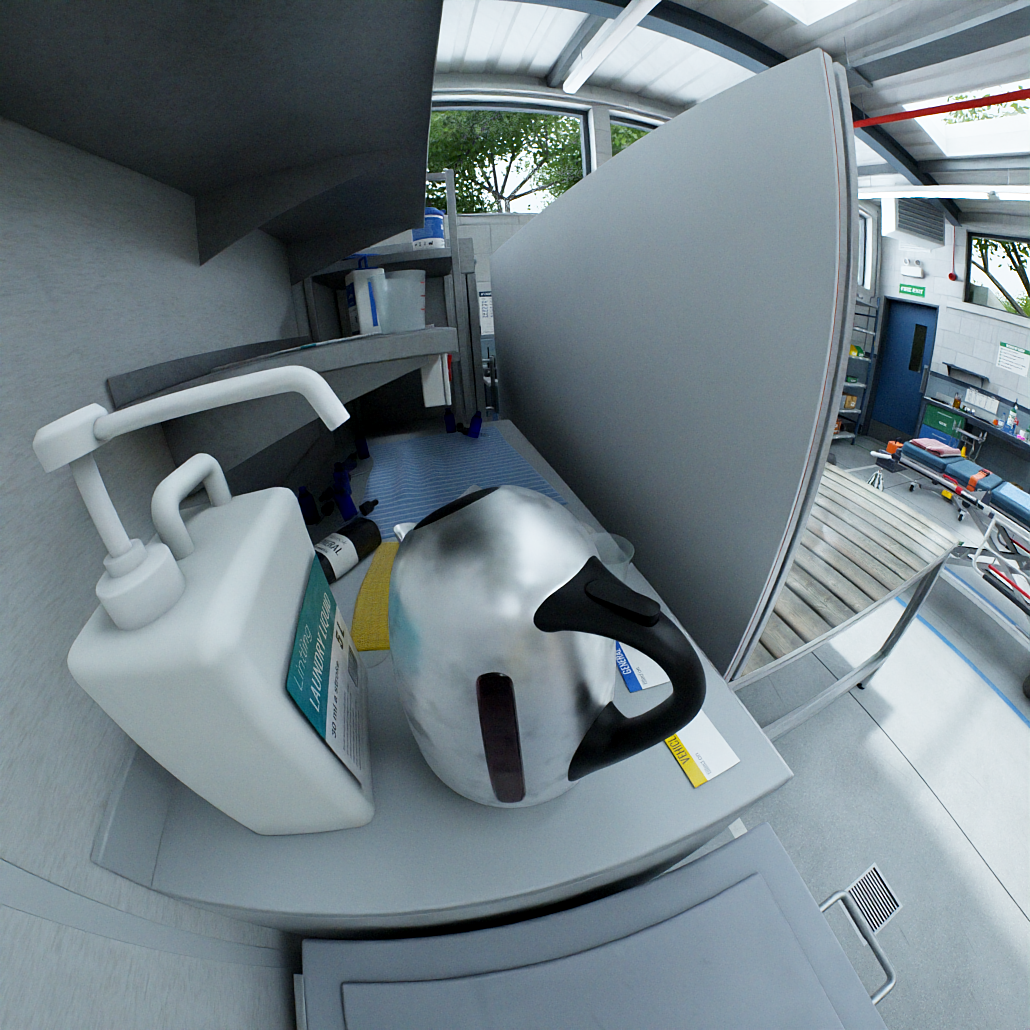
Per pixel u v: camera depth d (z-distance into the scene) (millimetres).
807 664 1315
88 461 104
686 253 415
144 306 297
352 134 333
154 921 129
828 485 1108
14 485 137
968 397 2402
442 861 228
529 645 178
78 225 152
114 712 122
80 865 97
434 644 182
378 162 411
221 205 369
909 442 1499
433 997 180
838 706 1105
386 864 222
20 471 144
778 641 575
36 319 138
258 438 403
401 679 216
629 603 169
